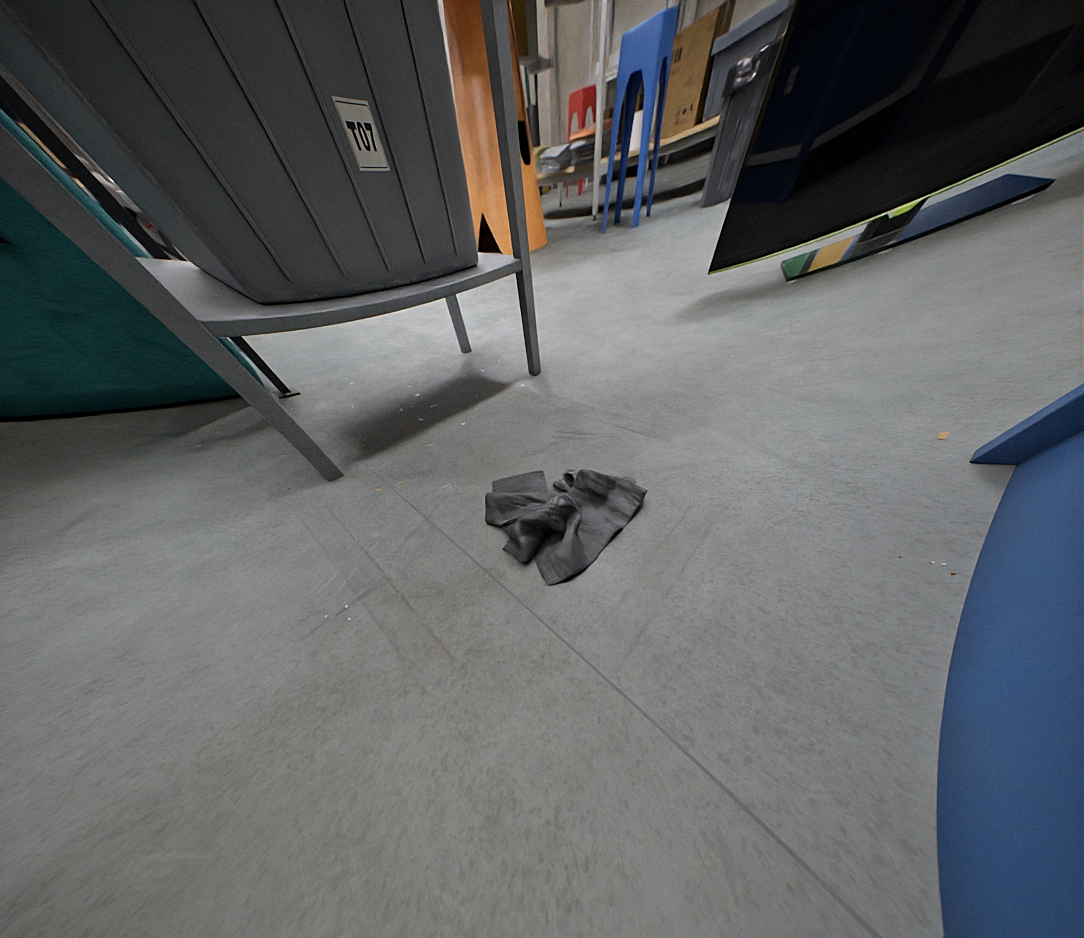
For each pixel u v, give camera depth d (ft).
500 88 1.979
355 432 2.493
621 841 0.768
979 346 1.954
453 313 3.310
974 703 0.865
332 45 1.651
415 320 4.662
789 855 0.745
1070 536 1.017
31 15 1.332
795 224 3.210
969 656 0.949
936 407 1.707
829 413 1.842
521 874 0.756
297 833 0.878
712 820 0.778
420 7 1.810
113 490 2.051
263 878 0.841
